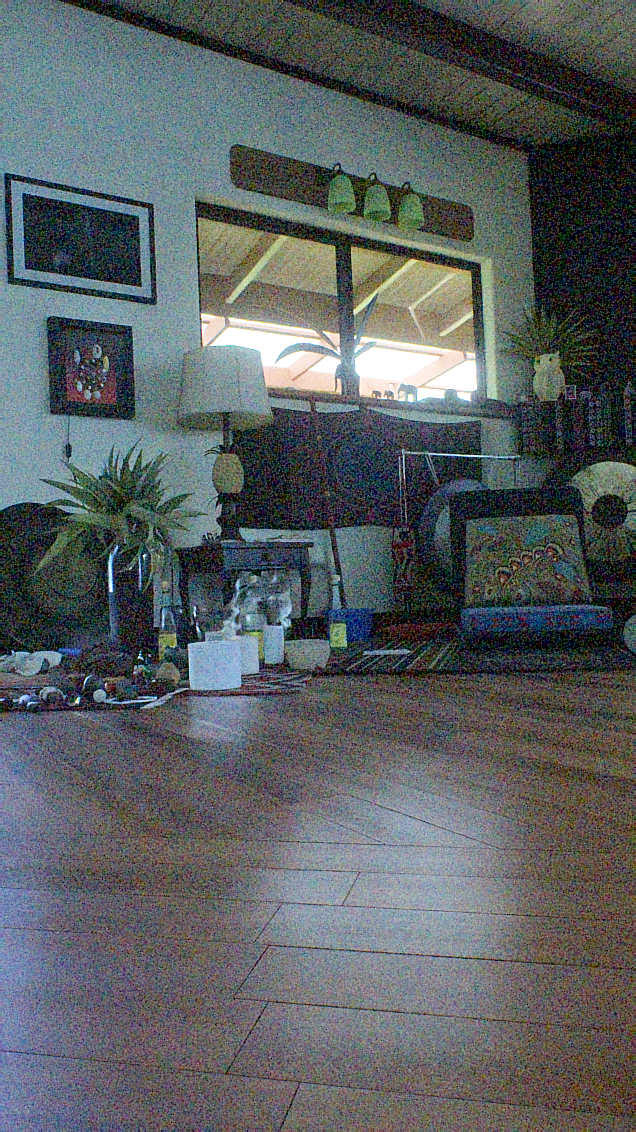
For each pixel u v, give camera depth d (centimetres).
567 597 288.8
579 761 109.7
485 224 461.8
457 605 316.6
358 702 171.6
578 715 145.0
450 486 405.2
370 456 413.1
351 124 416.6
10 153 329.0
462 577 318.0
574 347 462.5
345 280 422.8
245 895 67.1
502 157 470.8
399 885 67.9
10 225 325.4
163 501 356.7
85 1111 40.0
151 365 356.3
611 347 469.5
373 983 51.6
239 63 384.6
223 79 379.9
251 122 386.7
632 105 431.7
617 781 98.5
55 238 335.4
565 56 399.9
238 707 171.5
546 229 478.3
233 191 380.3
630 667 207.1
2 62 328.8
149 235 356.3
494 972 52.4
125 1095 41.2
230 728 146.5
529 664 221.3
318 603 395.4
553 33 382.5
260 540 329.1
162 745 133.2
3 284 325.7
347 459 405.9
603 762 108.6
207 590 365.8
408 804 92.2
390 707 163.1
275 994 50.7
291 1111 39.4
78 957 57.0
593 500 454.3
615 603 491.3
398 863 73.2
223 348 330.5
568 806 88.9
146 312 356.1
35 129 334.5
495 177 467.3
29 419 328.8
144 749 130.4
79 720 162.9
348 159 414.8
